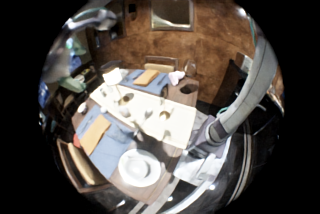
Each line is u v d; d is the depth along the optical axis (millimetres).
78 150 232
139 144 309
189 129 348
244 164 407
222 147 244
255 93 57
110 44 1232
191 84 603
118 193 360
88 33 1031
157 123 383
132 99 504
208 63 865
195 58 910
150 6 482
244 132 765
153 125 375
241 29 238
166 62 1152
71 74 1307
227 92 693
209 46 695
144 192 146
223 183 358
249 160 394
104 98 525
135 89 578
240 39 356
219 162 324
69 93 1411
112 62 1337
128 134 338
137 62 1371
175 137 328
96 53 1616
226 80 757
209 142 270
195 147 297
